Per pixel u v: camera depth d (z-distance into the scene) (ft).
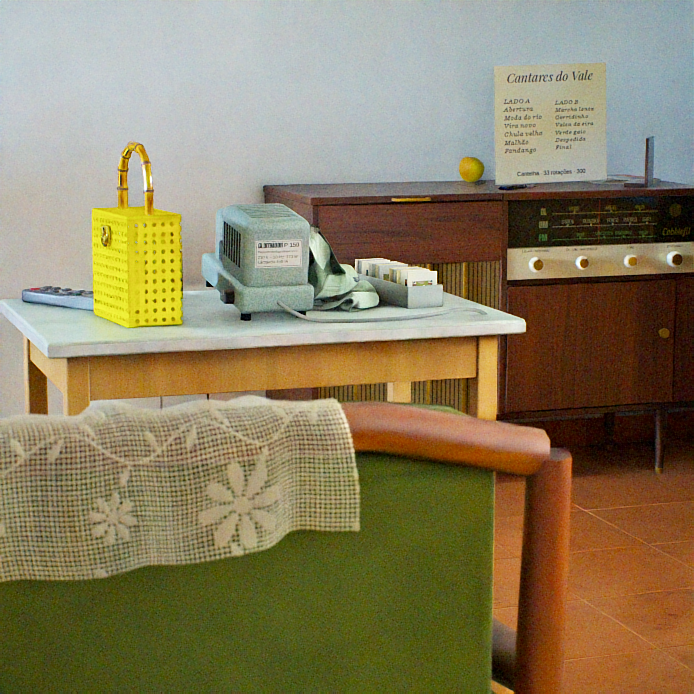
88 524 4.619
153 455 4.561
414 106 16.109
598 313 15.407
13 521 4.473
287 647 4.852
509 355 15.197
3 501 4.449
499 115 15.648
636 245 15.434
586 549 13.614
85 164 15.237
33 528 4.497
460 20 16.122
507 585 12.698
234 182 15.683
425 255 14.812
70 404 8.076
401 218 14.693
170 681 4.759
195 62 15.405
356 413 4.757
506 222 15.000
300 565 4.827
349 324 8.444
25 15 14.881
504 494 15.290
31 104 15.012
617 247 15.378
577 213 15.307
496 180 15.741
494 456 4.907
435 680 5.013
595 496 15.226
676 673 10.908
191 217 15.608
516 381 15.257
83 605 4.648
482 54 16.241
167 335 8.111
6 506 4.455
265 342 8.220
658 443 15.988
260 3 15.507
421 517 4.920
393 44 15.954
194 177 15.560
